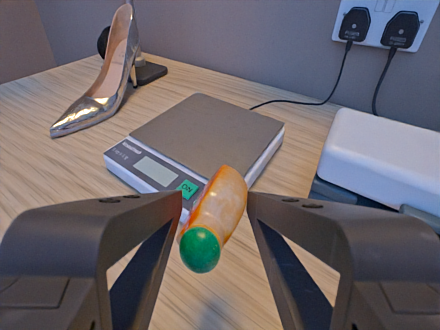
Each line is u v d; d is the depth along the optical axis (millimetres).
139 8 733
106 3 806
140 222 65
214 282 228
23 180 329
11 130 424
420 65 423
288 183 329
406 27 390
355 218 51
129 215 57
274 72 581
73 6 915
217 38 628
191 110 416
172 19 682
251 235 267
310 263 243
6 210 290
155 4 693
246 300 216
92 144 394
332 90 524
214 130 368
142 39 784
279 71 573
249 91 555
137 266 84
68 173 341
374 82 473
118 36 516
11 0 992
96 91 496
